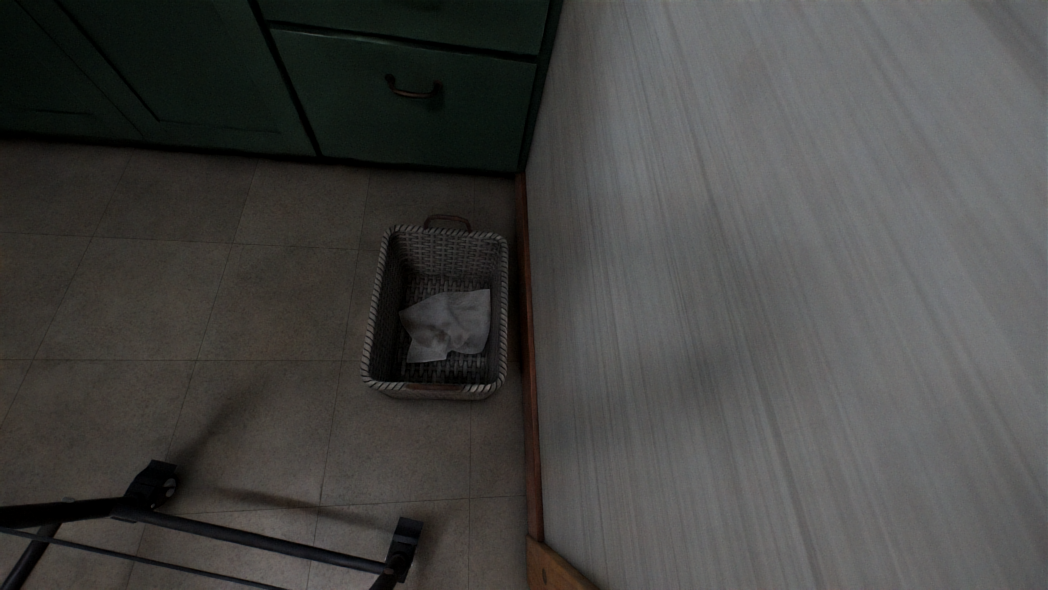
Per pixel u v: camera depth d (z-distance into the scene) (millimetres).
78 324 832
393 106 835
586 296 515
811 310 183
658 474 318
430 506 802
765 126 214
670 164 313
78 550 686
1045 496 109
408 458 831
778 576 197
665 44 326
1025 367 113
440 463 837
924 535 136
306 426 824
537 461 768
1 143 967
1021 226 115
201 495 747
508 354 961
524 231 985
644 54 364
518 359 960
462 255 932
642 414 349
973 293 125
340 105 828
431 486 817
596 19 505
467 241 881
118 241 917
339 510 773
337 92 800
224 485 759
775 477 201
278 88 786
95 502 588
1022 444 113
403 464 825
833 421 171
